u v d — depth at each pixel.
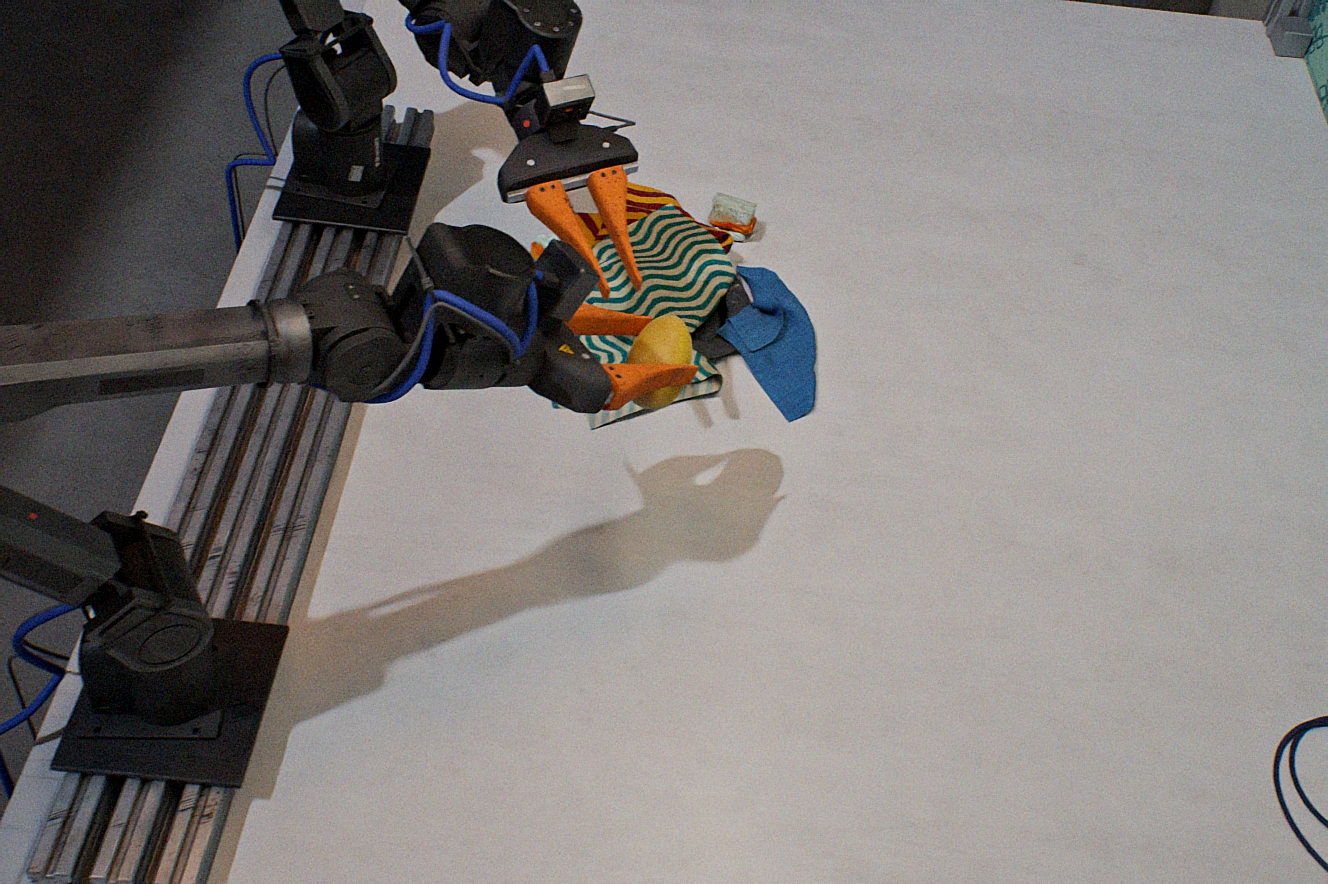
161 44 3.113
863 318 1.607
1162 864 1.210
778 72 1.900
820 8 2.006
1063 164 1.819
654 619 1.324
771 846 1.190
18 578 0.998
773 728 1.261
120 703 1.165
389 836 1.169
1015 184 1.785
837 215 1.720
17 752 2.032
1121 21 2.043
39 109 2.938
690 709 1.266
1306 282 1.707
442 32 1.362
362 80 1.526
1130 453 1.507
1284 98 1.949
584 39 1.913
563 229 1.297
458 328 1.042
